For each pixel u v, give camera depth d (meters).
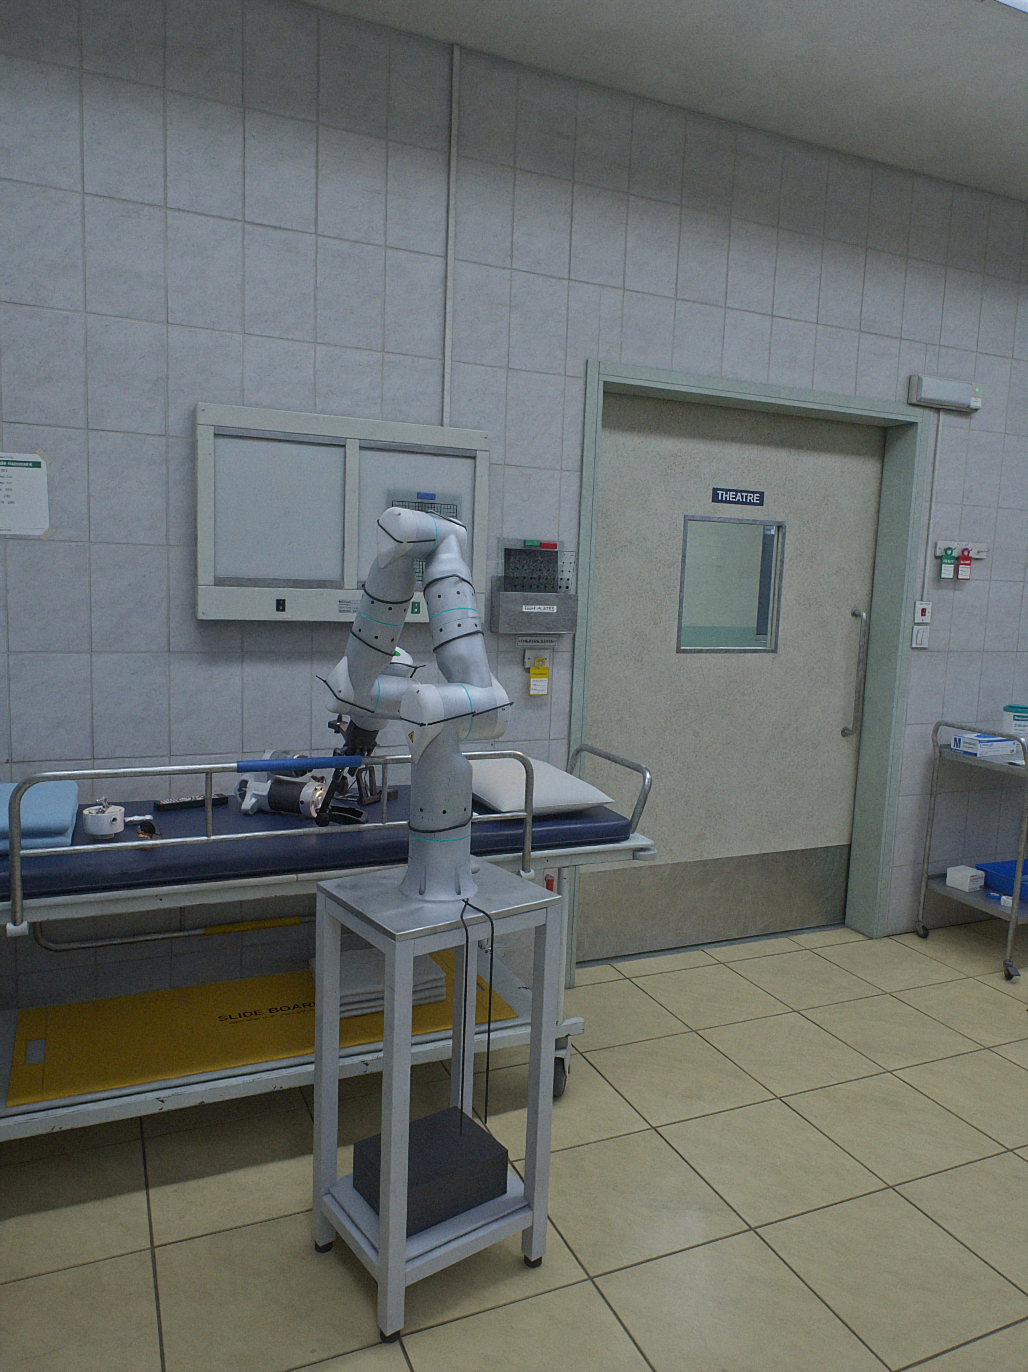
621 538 3.423
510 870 2.464
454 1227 1.917
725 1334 1.861
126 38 2.461
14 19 2.359
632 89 3.014
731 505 3.597
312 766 2.162
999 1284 2.023
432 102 2.797
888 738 3.854
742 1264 2.052
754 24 2.635
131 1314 1.854
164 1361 1.750
